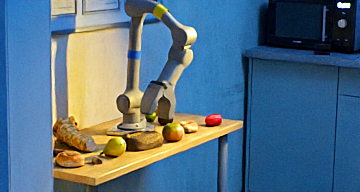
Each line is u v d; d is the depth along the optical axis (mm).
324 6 4092
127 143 2844
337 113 4058
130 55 3044
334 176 4114
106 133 3071
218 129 3189
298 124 4178
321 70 4071
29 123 2019
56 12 2969
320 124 4114
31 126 2027
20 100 1983
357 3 4082
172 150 2891
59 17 2981
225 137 3315
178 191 3867
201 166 4030
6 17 1913
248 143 4347
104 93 3290
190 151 3923
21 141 2002
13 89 1958
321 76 4075
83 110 3185
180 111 3805
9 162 1973
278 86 4208
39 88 2037
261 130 4295
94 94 3234
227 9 4086
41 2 2010
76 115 3152
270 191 4318
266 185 4326
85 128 3172
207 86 3997
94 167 2636
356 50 4145
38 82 2032
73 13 3053
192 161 3949
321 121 4109
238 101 4294
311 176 4181
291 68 4155
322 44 4057
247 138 4346
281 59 4133
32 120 2028
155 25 3551
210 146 4087
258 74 4258
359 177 4044
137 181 3560
